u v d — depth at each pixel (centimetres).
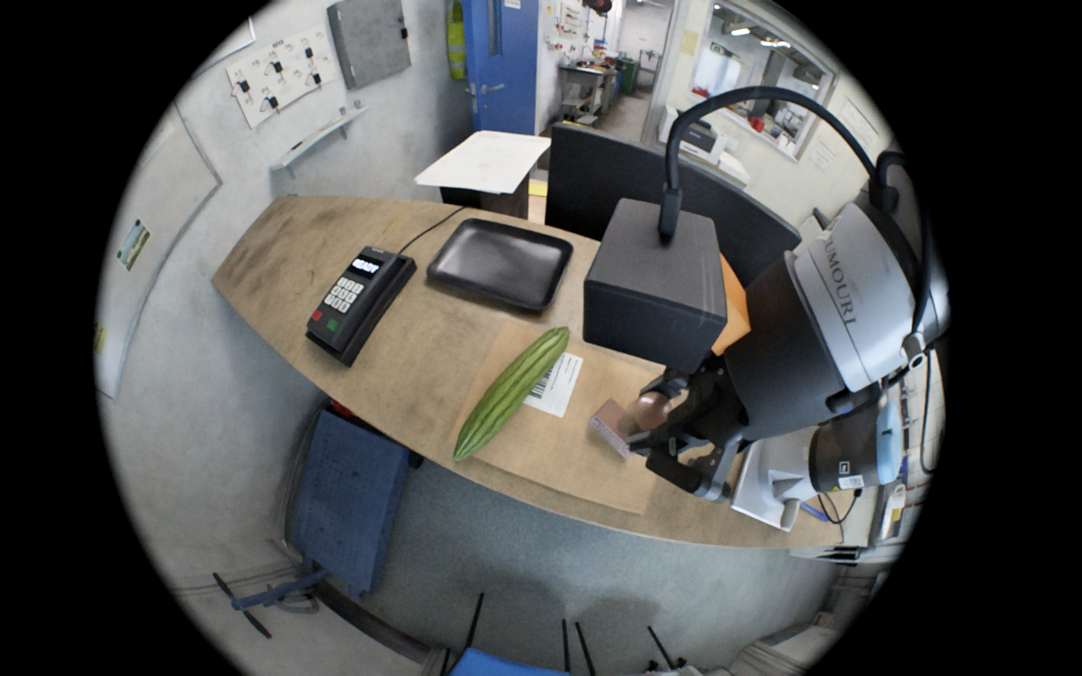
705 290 6.6
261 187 48.6
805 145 63.8
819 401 5.1
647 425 18.0
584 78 210.6
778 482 20.6
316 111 50.1
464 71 94.2
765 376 7.1
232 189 37.3
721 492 9.1
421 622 79.3
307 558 78.2
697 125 95.5
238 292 38.5
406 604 83.6
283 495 93.5
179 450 31.6
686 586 85.1
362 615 71.3
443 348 32.2
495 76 84.6
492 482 26.0
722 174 102.8
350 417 107.7
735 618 65.7
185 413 36.9
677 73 79.7
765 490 21.7
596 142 33.1
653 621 77.5
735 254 38.0
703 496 9.3
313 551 76.7
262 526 73.9
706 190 31.2
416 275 36.9
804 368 5.4
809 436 18.2
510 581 93.3
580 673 63.9
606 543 100.8
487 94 89.1
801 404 5.8
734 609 69.8
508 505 109.7
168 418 28.1
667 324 7.2
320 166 68.6
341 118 56.3
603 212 45.5
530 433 27.8
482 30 54.5
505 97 103.4
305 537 79.4
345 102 58.6
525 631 80.0
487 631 79.6
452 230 40.8
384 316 34.1
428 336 32.8
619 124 296.7
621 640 73.8
